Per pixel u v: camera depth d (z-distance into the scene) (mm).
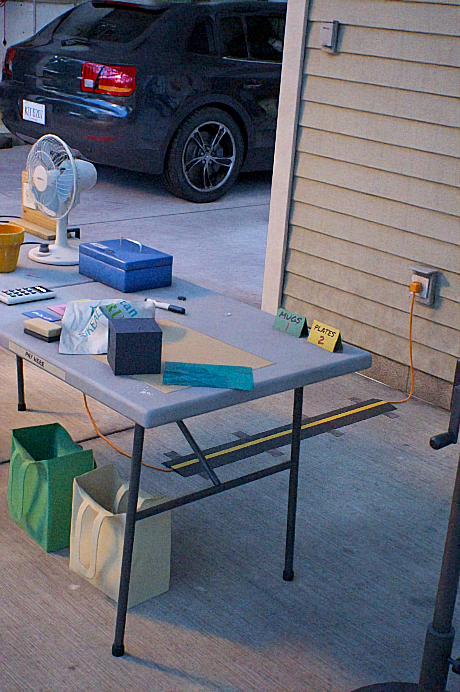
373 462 3847
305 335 2837
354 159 4525
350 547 3247
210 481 3605
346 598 2972
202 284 5934
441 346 4344
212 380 2462
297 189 4819
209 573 3045
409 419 4264
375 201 4492
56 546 3099
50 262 3322
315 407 4312
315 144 4686
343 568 3126
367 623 2862
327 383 4585
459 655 2753
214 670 2618
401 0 4213
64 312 2867
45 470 3068
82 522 2939
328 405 4343
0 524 3224
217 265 6355
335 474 3729
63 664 2597
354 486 3649
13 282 3111
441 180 4201
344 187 4594
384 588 3037
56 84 7758
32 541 3142
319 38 4505
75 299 2995
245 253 6688
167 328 2807
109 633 2733
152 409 2277
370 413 4281
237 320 2920
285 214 4856
